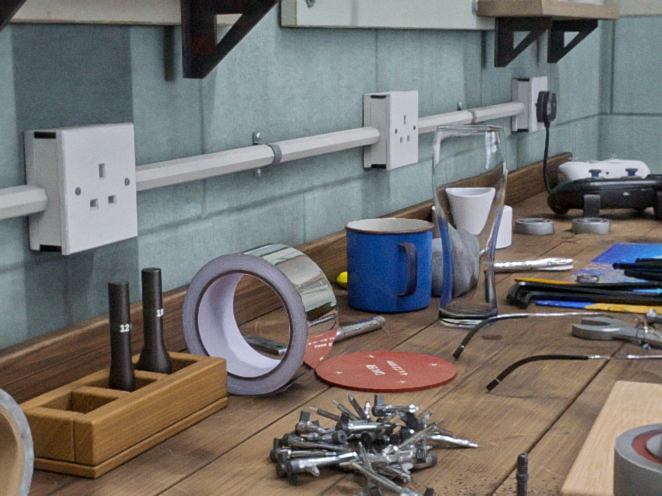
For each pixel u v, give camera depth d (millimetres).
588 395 876
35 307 862
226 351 905
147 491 696
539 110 1918
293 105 1216
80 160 841
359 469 717
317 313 862
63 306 891
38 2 813
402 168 1502
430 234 1156
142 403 755
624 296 1160
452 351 1003
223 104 1087
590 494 628
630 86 2485
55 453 724
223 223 1101
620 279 1284
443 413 836
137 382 806
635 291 1183
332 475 718
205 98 1058
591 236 1584
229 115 1099
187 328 893
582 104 2365
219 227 1095
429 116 1540
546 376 925
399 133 1388
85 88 899
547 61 2023
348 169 1350
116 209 884
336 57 1303
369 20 1328
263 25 1147
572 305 1160
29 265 853
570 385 901
